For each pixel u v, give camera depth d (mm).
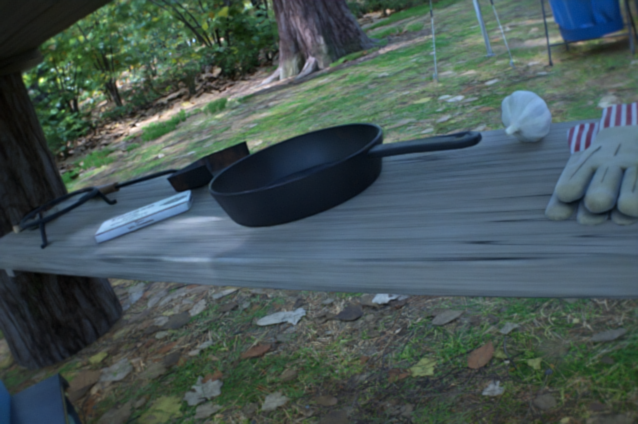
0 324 1343
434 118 2307
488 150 692
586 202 444
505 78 2595
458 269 472
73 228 1039
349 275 544
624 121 564
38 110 7867
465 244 490
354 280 544
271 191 652
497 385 798
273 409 918
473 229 511
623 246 398
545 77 2376
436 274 487
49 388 915
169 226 834
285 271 592
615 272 392
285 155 856
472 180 619
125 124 6490
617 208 444
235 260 632
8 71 1335
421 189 644
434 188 634
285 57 5444
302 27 5215
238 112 4301
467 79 2816
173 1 8175
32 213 1085
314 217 672
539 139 662
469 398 794
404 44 5063
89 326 1379
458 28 5034
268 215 676
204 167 921
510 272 444
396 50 4816
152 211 888
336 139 836
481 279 463
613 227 427
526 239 461
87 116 10882
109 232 870
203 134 3872
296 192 653
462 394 806
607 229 428
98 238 871
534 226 476
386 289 526
